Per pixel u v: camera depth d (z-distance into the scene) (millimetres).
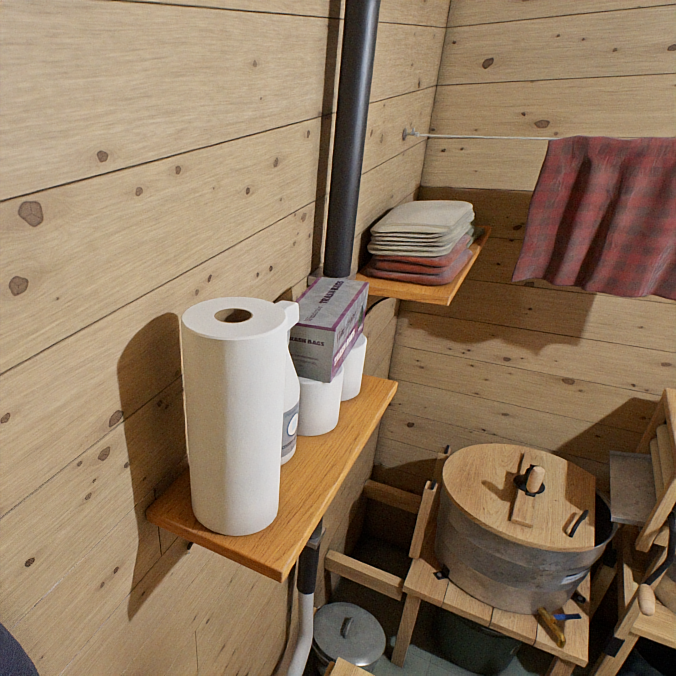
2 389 463
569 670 1480
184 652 967
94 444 592
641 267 1168
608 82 1302
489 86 1434
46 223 458
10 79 396
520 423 1789
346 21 805
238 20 621
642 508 1361
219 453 603
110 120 491
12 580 534
